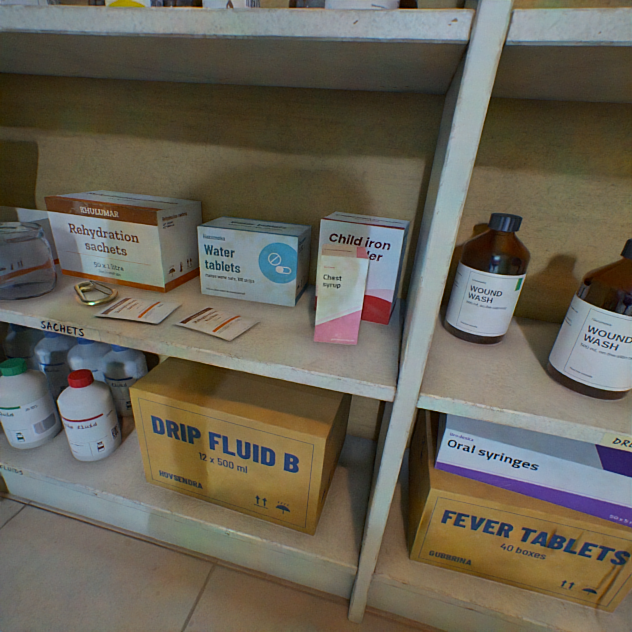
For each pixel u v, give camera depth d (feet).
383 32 0.887
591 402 1.302
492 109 1.618
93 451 2.176
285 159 1.921
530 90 1.376
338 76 1.402
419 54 0.990
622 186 1.620
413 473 2.105
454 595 1.686
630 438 1.160
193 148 2.013
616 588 1.603
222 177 2.042
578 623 1.627
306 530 1.884
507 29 0.834
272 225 1.903
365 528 1.799
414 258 1.973
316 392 1.879
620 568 1.551
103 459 2.232
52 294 1.802
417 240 1.930
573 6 1.425
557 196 1.694
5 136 2.264
